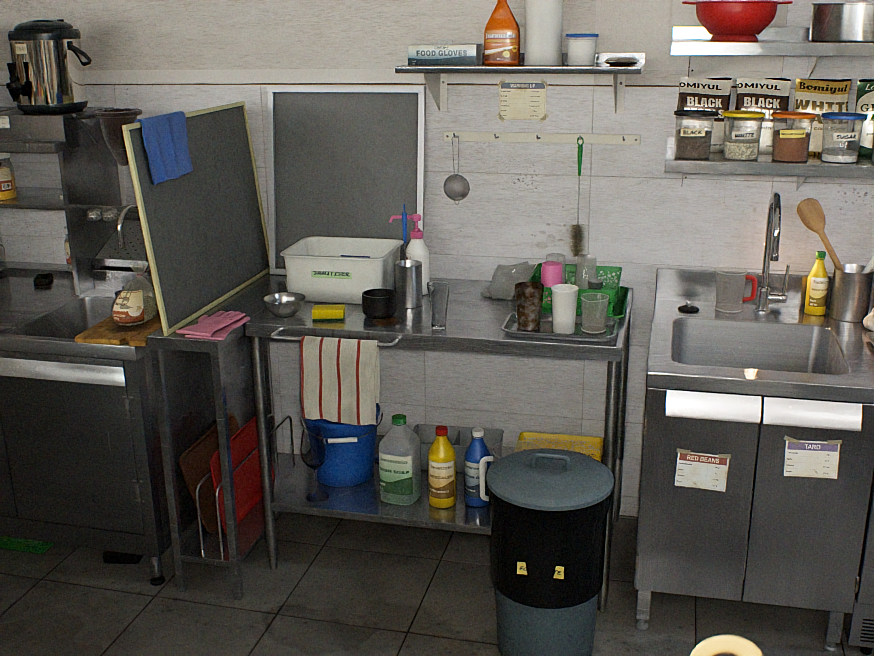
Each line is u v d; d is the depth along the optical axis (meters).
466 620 2.818
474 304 2.968
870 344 2.662
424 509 2.962
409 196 3.183
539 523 2.410
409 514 2.933
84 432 2.847
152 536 2.904
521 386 3.342
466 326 2.761
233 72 3.248
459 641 2.723
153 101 3.349
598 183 3.072
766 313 2.947
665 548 2.624
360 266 2.934
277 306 2.829
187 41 3.253
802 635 2.721
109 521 2.926
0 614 2.859
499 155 3.120
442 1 3.016
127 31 3.294
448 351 3.368
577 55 2.797
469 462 2.931
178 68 3.290
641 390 3.244
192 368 3.061
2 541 3.208
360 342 2.690
